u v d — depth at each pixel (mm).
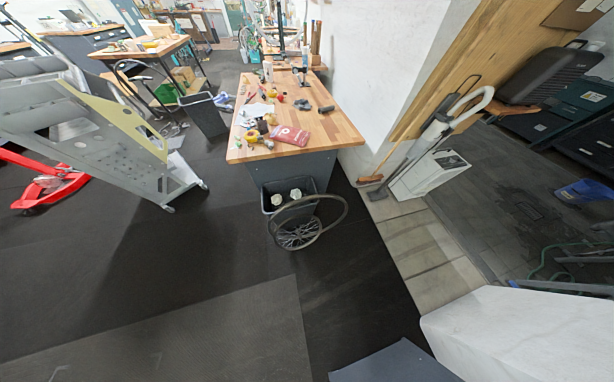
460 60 493
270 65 960
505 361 484
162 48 1619
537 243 1210
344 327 848
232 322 832
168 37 1976
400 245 1164
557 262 1118
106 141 729
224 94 2495
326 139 653
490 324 661
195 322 821
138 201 1276
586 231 1307
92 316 802
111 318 803
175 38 1992
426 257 1114
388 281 1005
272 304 896
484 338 598
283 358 755
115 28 2774
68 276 908
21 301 817
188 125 2013
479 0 402
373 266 1061
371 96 911
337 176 1581
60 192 1215
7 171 1399
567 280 1039
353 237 1188
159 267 976
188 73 2443
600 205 1515
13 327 750
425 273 1045
